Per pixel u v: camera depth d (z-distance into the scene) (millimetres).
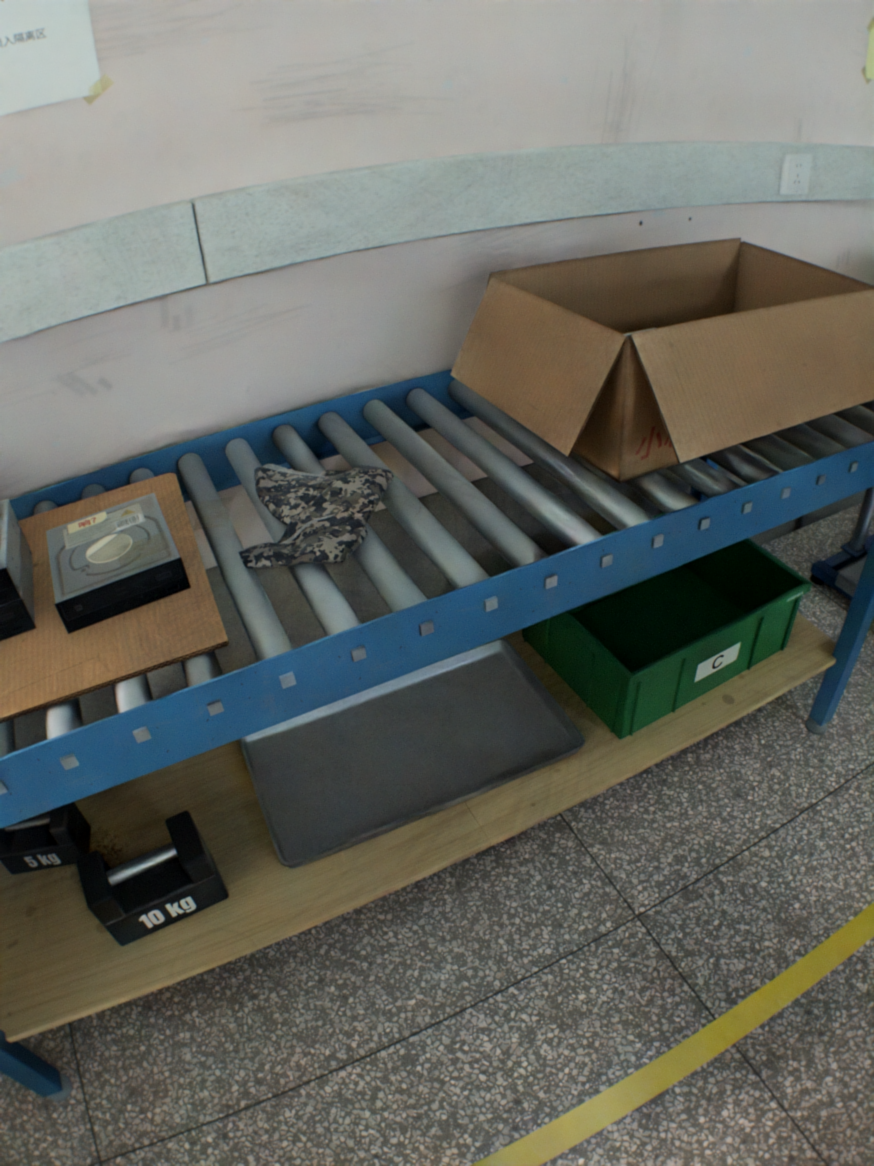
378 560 840
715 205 1339
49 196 846
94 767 678
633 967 1185
